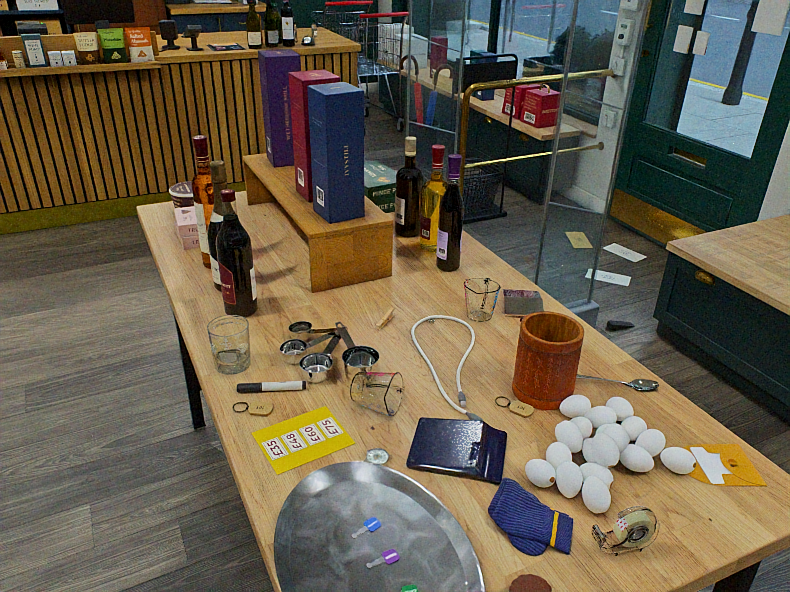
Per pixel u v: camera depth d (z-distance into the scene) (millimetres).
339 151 1568
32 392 2673
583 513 1081
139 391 2688
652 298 3406
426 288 1703
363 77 6877
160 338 3013
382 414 1279
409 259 1841
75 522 2126
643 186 3955
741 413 2644
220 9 5533
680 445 1223
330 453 1186
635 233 4082
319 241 1611
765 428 2571
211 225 1591
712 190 3540
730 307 2689
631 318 3236
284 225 2018
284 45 4155
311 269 1638
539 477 1103
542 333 1343
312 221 1657
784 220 3090
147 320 3139
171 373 2793
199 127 4102
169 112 3973
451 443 1187
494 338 1511
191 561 2007
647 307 3328
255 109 4190
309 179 1727
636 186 4014
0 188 3794
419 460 1159
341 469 1132
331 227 1628
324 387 1347
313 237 1599
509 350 1472
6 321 3111
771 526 1070
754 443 2498
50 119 3726
